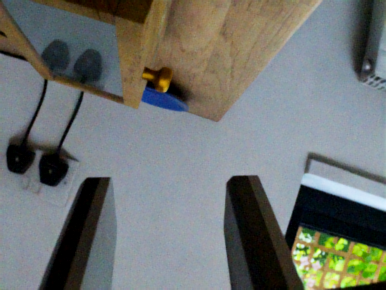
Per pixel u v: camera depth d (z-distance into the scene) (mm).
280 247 86
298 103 797
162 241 759
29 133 763
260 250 86
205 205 770
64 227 95
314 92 801
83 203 104
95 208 102
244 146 784
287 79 800
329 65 809
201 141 780
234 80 492
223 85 527
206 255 761
